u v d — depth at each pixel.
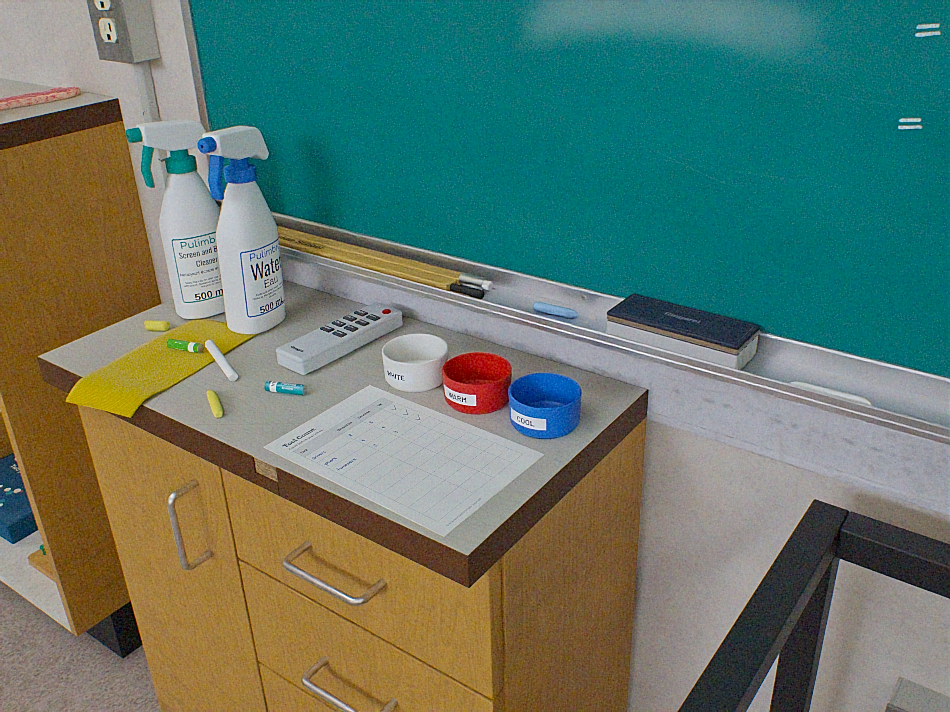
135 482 1.052
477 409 0.864
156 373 0.959
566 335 0.862
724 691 0.592
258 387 0.930
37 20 1.315
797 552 0.710
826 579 0.760
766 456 0.851
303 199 1.105
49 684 1.494
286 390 0.911
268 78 1.058
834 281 0.751
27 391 1.272
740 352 0.775
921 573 0.706
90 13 1.159
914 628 0.848
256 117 1.097
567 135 0.848
